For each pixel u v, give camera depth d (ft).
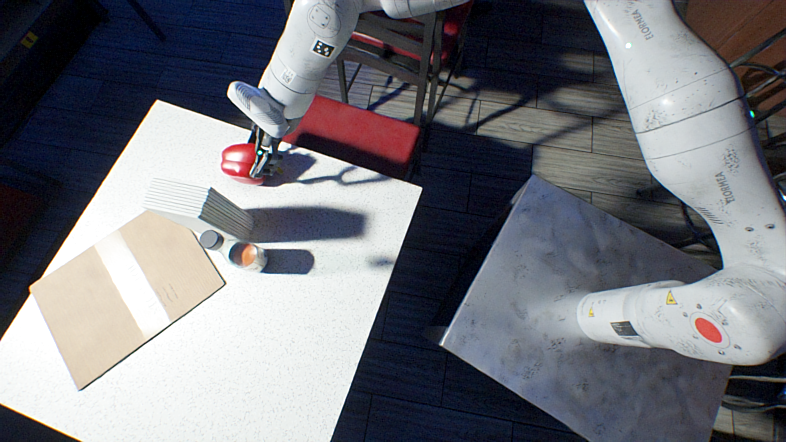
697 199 1.213
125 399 1.887
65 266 2.087
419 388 4.129
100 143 5.117
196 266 2.079
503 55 5.488
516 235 2.311
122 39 5.659
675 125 1.125
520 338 2.125
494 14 5.723
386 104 5.254
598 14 1.282
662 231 4.644
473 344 2.118
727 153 1.081
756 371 2.719
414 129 3.352
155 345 1.965
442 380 4.151
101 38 5.670
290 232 2.146
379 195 2.209
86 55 5.576
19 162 5.042
